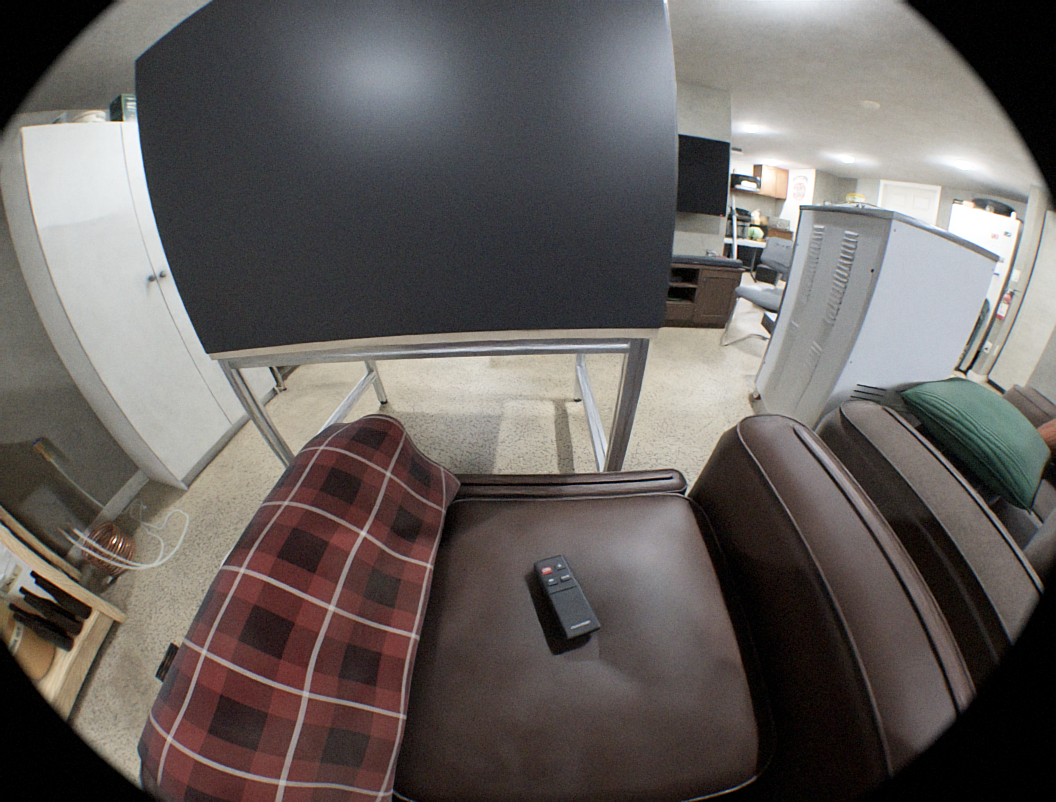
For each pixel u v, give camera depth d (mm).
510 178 399
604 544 425
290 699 156
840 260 649
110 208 556
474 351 594
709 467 514
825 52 546
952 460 308
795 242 945
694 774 129
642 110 319
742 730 159
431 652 303
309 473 375
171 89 234
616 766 158
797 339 956
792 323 1003
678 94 1544
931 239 346
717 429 1255
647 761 156
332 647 225
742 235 2350
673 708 205
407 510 430
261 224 435
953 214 1081
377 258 479
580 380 1291
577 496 585
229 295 519
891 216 389
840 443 456
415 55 280
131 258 721
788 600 249
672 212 407
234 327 565
